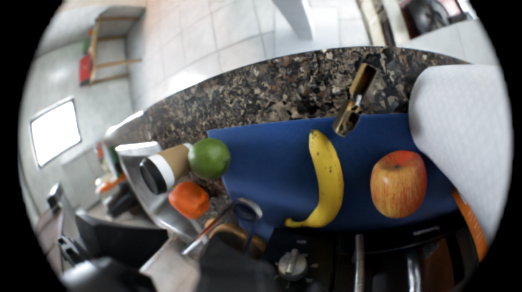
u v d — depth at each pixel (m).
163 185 0.196
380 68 0.131
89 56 0.826
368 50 0.128
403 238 0.142
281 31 0.886
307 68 0.164
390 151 0.157
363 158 0.175
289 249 0.203
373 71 0.117
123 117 1.740
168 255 0.516
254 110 0.208
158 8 1.090
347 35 0.756
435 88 0.076
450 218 0.105
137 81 1.647
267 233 0.300
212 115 0.236
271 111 0.200
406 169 0.106
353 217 0.212
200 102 0.235
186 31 1.118
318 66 0.158
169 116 0.276
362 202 0.197
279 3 0.383
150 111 0.298
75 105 0.898
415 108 0.114
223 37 1.044
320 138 0.169
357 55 0.136
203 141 0.209
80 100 0.972
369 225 0.207
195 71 1.252
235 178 0.265
